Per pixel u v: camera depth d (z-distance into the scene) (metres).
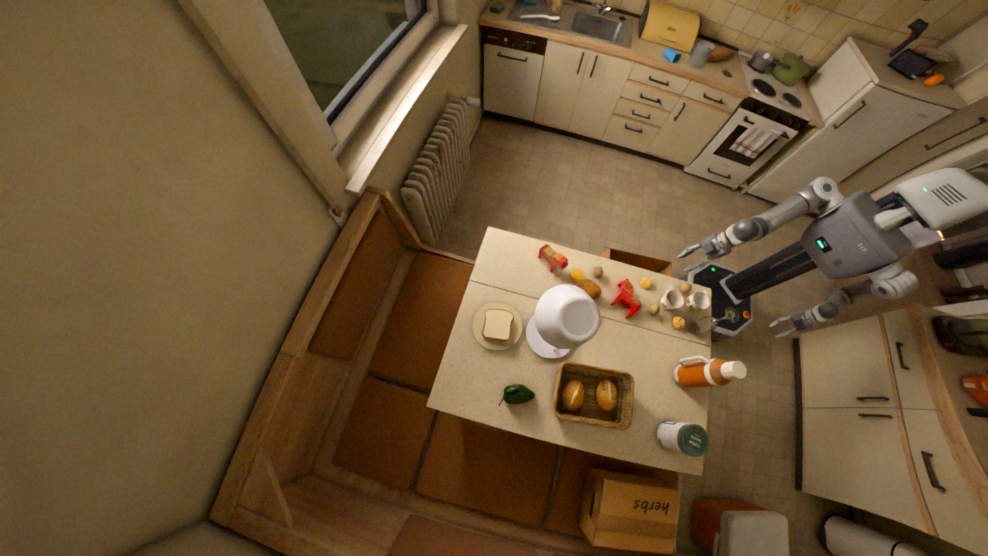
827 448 1.426
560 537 1.132
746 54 1.859
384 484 1.171
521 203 2.242
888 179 1.775
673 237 2.217
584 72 2.140
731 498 1.554
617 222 2.233
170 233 0.509
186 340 0.594
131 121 0.391
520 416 1.009
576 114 2.257
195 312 0.605
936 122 1.387
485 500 1.139
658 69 1.758
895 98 1.346
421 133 1.531
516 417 1.007
